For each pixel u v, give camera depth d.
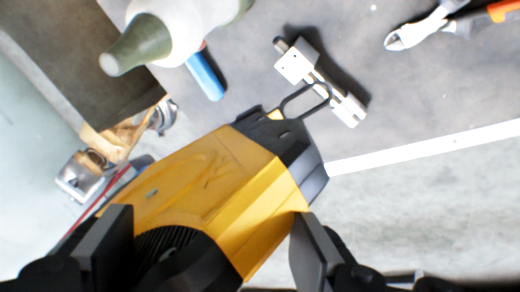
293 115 0.482
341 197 1.869
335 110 0.417
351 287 0.078
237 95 0.491
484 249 1.772
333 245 0.099
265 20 0.405
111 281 0.093
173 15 0.264
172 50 0.279
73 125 2.265
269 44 0.424
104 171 1.660
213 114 0.531
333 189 1.849
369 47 0.386
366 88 0.419
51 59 0.781
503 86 0.363
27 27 0.750
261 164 0.125
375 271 0.086
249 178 0.118
